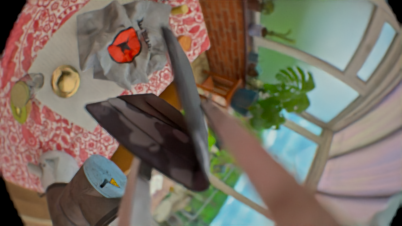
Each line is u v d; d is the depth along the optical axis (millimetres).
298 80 902
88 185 93
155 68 271
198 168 87
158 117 109
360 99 569
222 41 1162
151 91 314
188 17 279
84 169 101
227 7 771
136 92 280
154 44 244
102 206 89
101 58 135
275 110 1161
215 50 1350
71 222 53
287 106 972
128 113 81
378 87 310
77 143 180
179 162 78
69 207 63
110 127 58
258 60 1189
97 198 92
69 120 152
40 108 83
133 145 62
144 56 219
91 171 103
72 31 90
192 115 55
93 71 163
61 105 127
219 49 1295
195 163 92
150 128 87
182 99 52
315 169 1038
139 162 61
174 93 426
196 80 1638
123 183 146
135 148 61
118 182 135
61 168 117
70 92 134
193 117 56
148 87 303
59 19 54
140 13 162
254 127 1270
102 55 133
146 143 72
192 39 340
